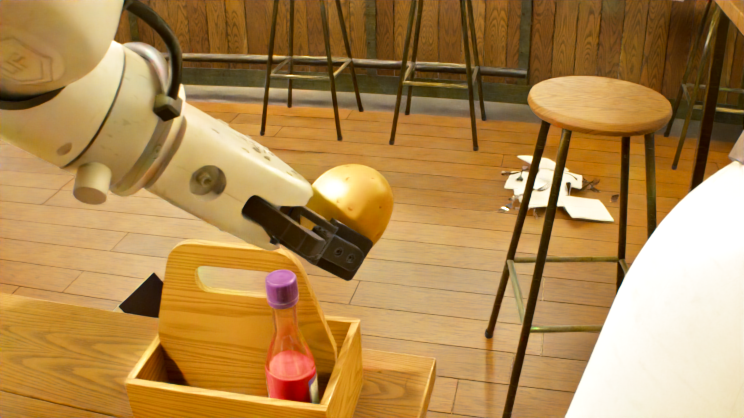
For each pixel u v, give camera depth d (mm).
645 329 206
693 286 189
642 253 211
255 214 433
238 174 418
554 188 1575
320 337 695
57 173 3126
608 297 2305
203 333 717
